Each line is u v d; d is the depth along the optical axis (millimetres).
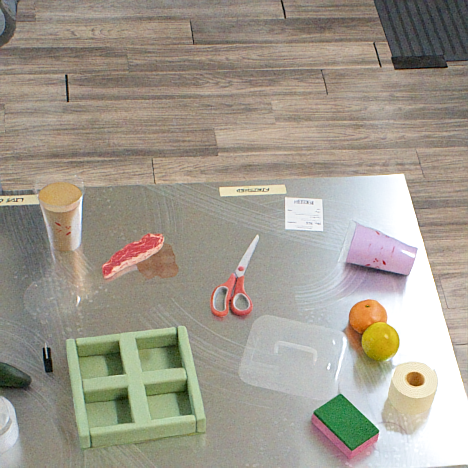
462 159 3732
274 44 3945
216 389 2063
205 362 2093
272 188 2356
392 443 2041
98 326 2111
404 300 2229
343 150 3693
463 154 3746
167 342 2085
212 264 2225
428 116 3829
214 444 1998
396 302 2224
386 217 2347
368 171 3652
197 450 1987
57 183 2143
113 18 3926
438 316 2216
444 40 4053
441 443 2053
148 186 2321
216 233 2271
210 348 2112
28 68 3741
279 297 2198
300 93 3821
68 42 3832
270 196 2343
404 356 2153
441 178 3672
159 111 3697
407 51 3996
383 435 2048
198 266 2218
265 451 2002
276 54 3918
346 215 2338
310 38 3984
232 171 3585
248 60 3884
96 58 3804
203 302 2170
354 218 2336
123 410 2011
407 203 2376
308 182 2378
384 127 3775
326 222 2321
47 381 2032
